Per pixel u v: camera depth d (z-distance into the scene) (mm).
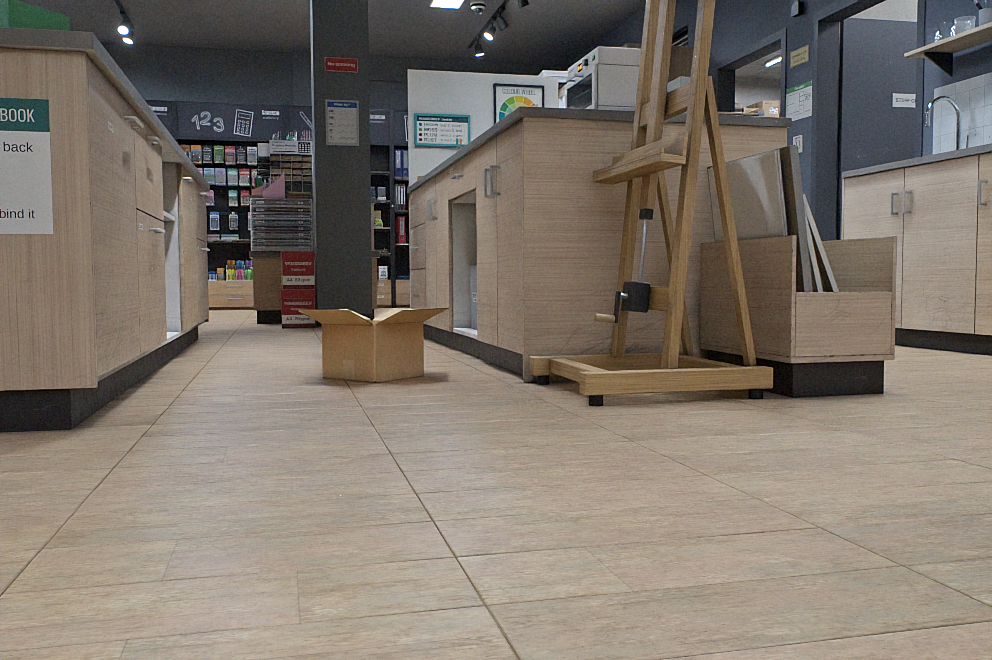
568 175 2922
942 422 2087
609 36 9601
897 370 3241
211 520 1272
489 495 1410
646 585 994
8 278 1986
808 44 6002
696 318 3060
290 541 1168
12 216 1980
